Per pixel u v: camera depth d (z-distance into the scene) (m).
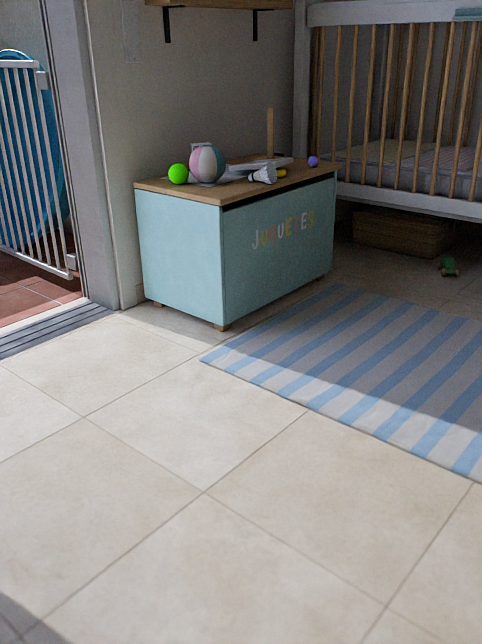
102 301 1.929
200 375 1.535
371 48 1.936
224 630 0.870
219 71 1.952
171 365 1.585
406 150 2.324
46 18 1.608
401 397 1.414
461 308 1.885
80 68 1.583
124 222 1.820
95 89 1.619
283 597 0.920
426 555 0.990
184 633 0.867
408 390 1.442
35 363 1.608
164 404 1.415
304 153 2.269
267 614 0.893
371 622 0.878
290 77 2.246
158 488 1.150
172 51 1.779
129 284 1.908
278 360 1.588
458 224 2.381
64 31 1.573
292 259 1.907
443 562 0.976
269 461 1.217
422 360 1.574
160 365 1.586
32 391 1.479
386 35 2.489
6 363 1.611
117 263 1.847
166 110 1.825
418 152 1.956
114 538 1.036
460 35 2.328
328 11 1.984
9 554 1.007
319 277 2.113
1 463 1.226
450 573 0.956
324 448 1.253
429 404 1.386
